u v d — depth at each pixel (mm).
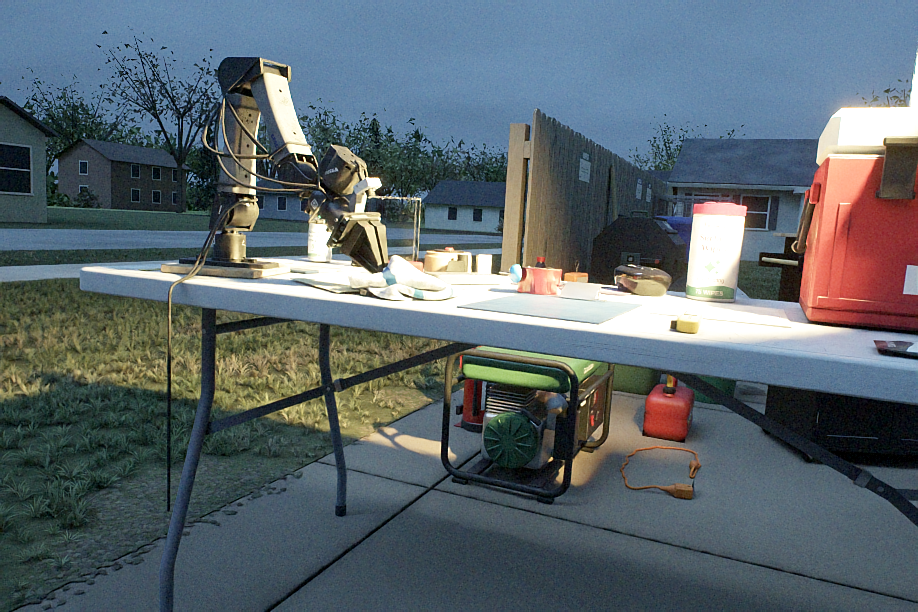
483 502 2141
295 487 2172
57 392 2985
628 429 3021
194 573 1629
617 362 920
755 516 2157
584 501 2196
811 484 2471
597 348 929
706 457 2702
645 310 1184
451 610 1538
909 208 1050
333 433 1910
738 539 1986
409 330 1045
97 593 1523
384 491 2182
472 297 1228
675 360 888
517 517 2046
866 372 801
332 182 1214
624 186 6056
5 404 2717
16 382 3122
